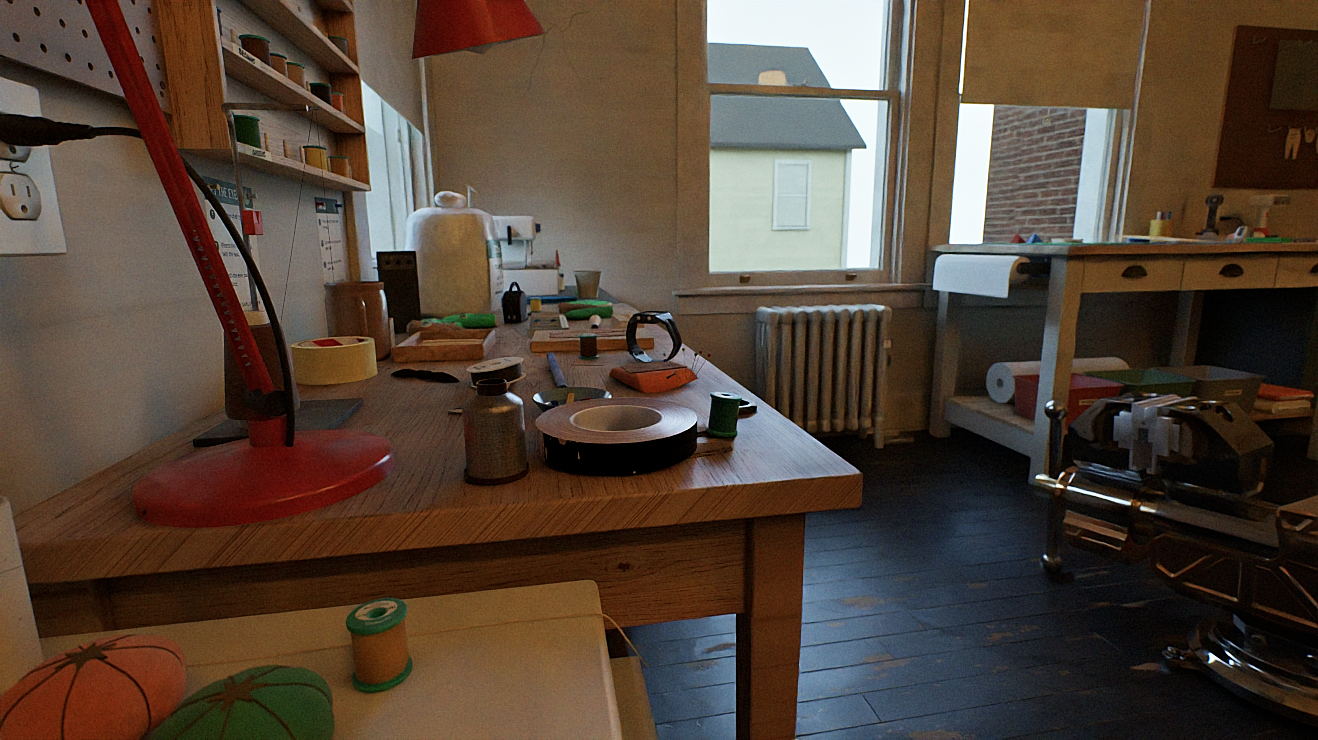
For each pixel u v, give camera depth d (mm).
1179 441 1387
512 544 473
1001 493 2304
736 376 2877
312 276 1067
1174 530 1411
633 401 593
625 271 2693
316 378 800
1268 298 2943
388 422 632
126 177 597
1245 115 3109
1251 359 3025
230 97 793
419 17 583
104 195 566
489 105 2473
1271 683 1225
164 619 435
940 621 1538
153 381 624
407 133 2122
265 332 578
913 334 3008
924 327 3012
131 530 397
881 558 1844
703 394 736
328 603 454
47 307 495
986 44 2811
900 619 1547
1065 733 1187
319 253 1105
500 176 2528
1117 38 2926
